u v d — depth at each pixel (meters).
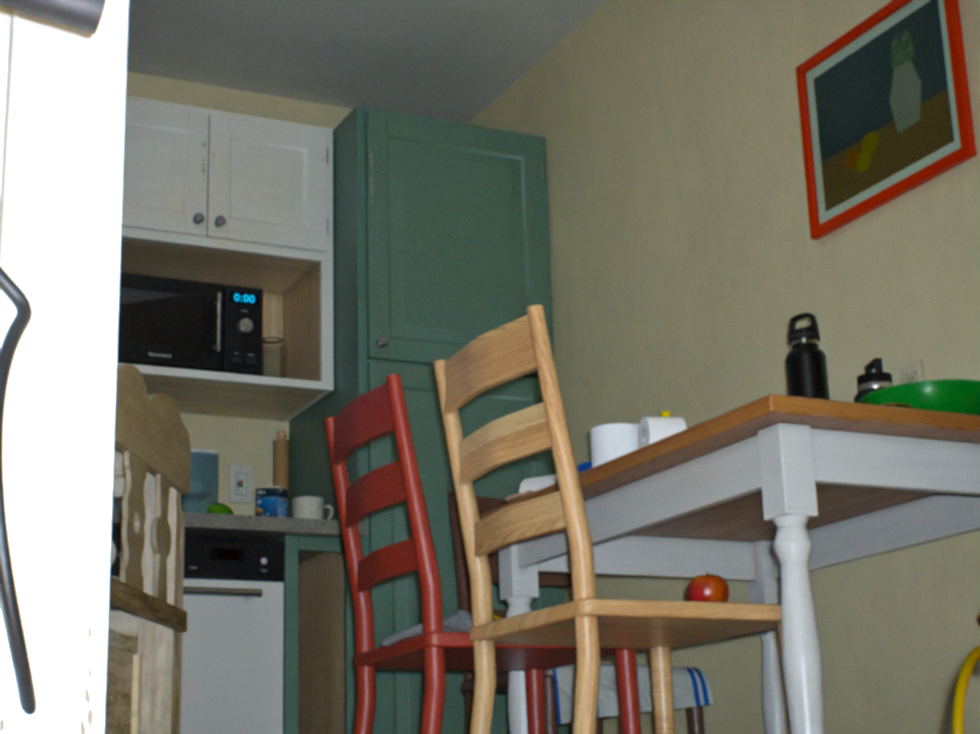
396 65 5.088
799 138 3.796
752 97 3.988
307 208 4.750
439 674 2.782
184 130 4.645
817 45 3.765
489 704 2.690
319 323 4.712
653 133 4.403
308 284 4.887
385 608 4.343
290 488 4.937
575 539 2.466
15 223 1.057
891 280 3.450
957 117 3.271
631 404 4.376
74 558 1.018
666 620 2.519
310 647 4.590
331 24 4.818
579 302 4.694
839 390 3.575
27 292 1.049
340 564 4.437
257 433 4.956
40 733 0.983
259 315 4.629
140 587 2.561
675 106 4.312
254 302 4.631
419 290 4.634
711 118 4.147
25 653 0.966
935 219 3.342
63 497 1.025
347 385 4.575
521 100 5.167
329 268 4.751
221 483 4.866
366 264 4.599
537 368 2.528
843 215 3.576
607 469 2.928
